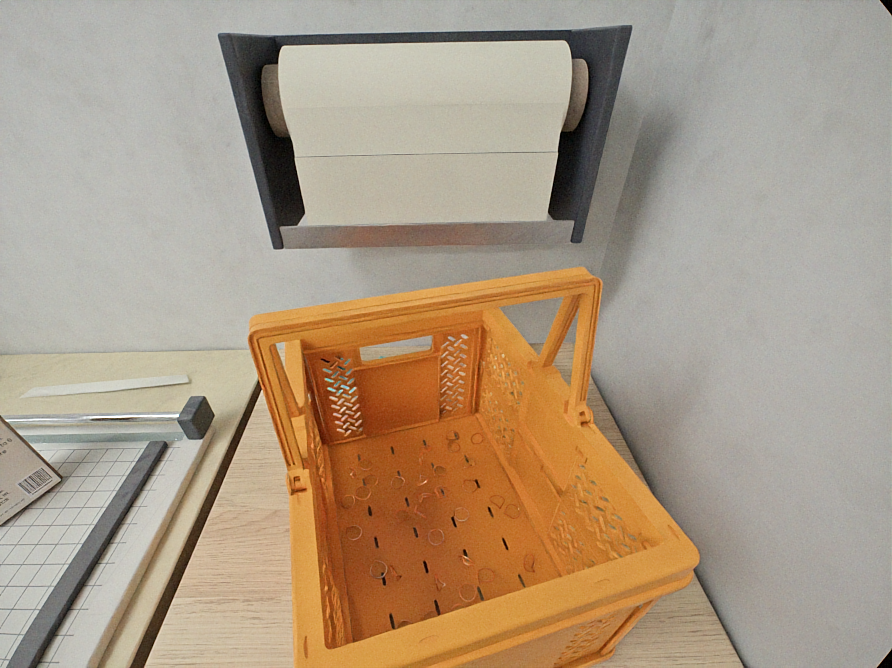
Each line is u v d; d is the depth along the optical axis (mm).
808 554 348
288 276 740
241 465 606
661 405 561
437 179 485
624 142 606
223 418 683
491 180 487
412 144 465
